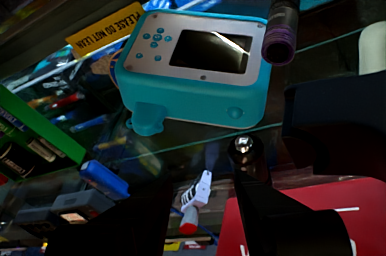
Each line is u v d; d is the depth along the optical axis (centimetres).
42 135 54.0
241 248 52.8
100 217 13.3
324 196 49.9
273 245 10.4
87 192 70.1
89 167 57.6
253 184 15.2
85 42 41.4
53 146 57.9
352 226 45.1
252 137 45.8
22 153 62.9
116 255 10.8
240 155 44.3
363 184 47.5
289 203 13.1
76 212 70.0
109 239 10.6
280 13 25.9
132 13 36.9
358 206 46.2
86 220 71.7
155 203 14.9
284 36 24.3
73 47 42.5
